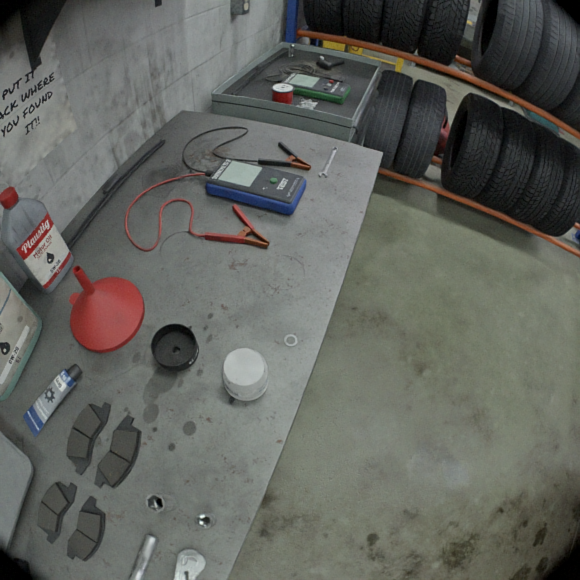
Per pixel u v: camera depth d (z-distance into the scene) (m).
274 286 0.645
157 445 0.475
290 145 0.887
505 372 1.514
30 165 0.543
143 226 0.709
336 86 1.072
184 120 0.949
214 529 0.411
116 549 0.367
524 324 1.674
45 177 0.603
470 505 1.155
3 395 0.459
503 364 1.539
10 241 0.464
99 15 0.501
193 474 0.457
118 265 0.651
